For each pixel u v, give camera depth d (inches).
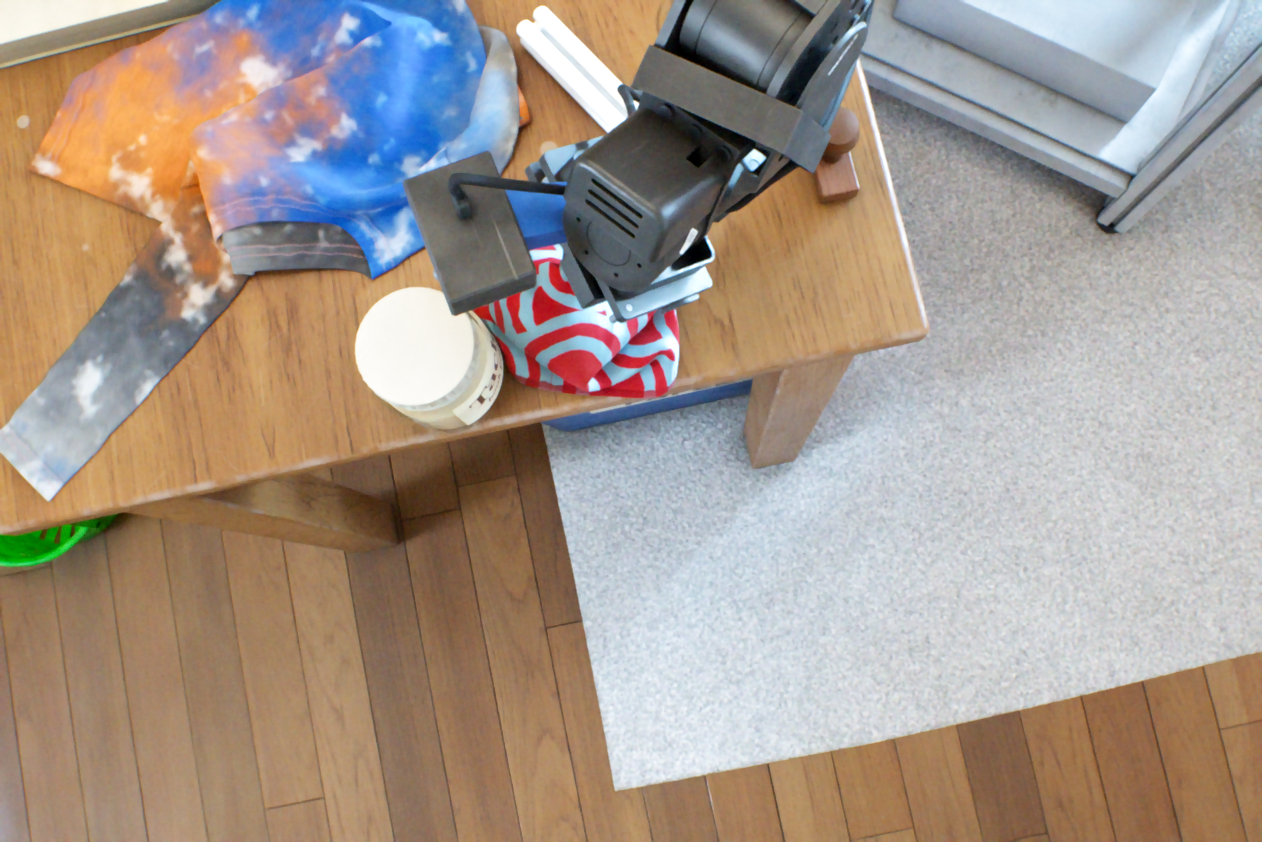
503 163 31.24
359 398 30.69
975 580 59.81
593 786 59.50
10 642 62.20
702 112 20.74
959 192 62.90
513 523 61.73
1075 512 60.05
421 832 59.60
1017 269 62.11
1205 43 57.34
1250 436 60.14
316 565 61.95
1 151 32.33
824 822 58.65
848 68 21.45
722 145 21.23
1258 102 45.19
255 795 60.32
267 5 31.71
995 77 57.63
